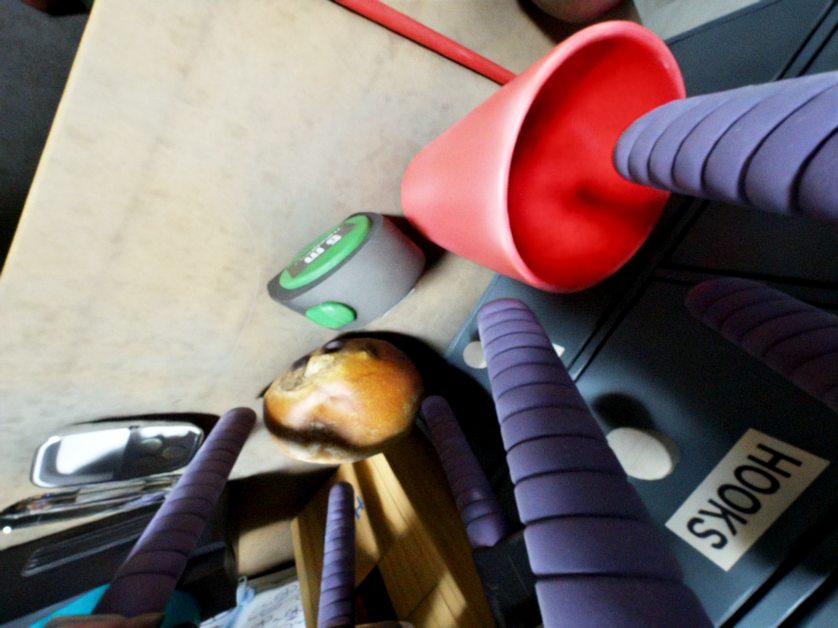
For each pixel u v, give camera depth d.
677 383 0.124
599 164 0.142
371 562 0.175
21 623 0.123
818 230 0.110
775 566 0.092
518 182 0.179
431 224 0.137
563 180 0.159
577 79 0.103
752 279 0.119
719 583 0.098
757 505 0.098
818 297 0.105
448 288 0.214
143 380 0.143
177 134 0.112
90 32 0.093
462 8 0.140
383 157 0.152
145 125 0.107
